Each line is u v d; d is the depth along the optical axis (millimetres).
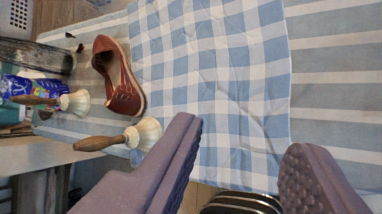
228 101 335
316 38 275
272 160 297
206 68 358
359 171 247
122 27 477
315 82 274
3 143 991
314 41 276
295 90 286
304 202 57
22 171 993
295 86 286
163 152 51
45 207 1366
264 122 305
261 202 746
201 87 362
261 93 309
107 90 432
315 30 276
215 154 344
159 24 418
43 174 1309
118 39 483
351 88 254
